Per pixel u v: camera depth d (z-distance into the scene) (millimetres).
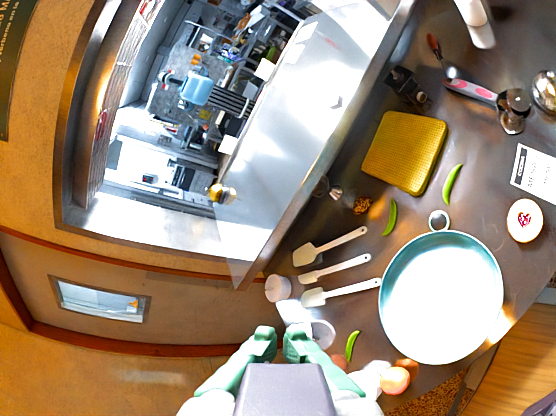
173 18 6479
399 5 267
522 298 136
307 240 626
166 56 7493
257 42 2264
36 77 256
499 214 210
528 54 111
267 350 137
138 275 754
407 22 399
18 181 348
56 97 305
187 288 875
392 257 386
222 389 89
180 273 690
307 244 597
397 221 396
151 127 5194
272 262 749
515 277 159
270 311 1214
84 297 3219
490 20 167
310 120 476
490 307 181
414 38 384
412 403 657
